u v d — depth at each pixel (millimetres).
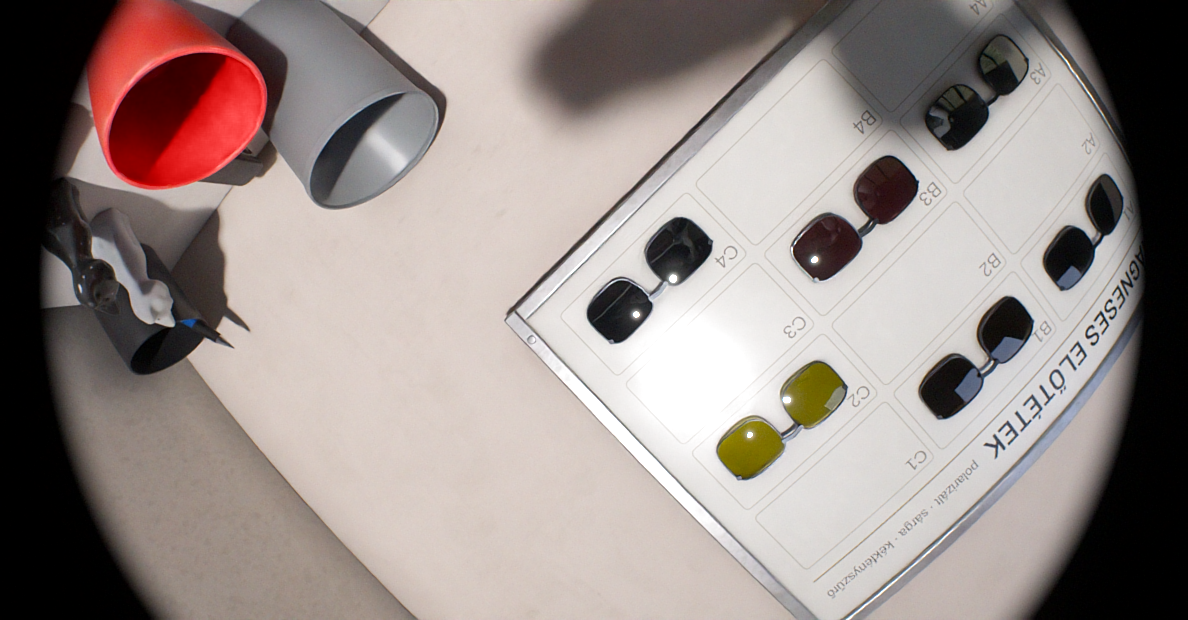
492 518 454
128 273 345
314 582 411
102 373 377
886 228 393
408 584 467
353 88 319
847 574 410
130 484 333
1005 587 409
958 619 415
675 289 412
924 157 387
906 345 396
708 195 406
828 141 394
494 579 457
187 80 303
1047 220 377
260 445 476
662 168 405
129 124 273
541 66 428
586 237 432
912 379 397
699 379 414
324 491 471
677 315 413
